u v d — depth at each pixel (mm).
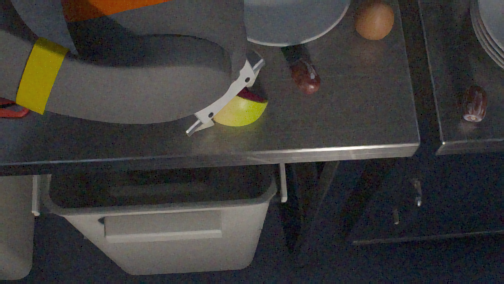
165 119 522
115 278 1603
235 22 514
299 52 800
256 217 1061
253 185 1187
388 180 1058
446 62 800
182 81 481
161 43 471
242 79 699
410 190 1125
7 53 446
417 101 852
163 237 989
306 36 788
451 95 786
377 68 796
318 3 814
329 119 774
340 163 906
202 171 1228
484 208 1276
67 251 1621
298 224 1655
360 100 782
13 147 756
